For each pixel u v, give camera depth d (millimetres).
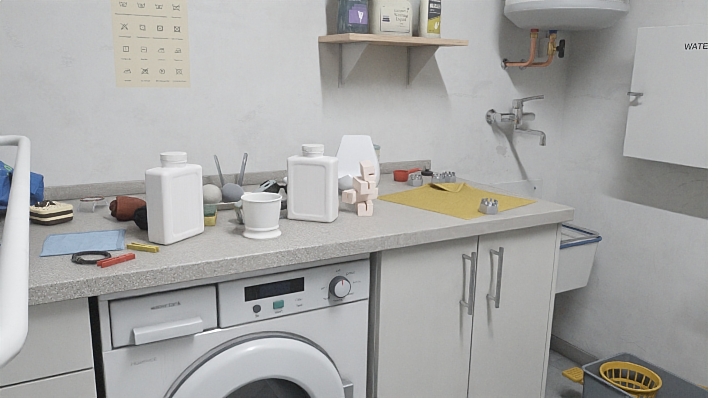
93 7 1543
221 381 1177
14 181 499
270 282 1233
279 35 1814
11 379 1001
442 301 1469
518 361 1663
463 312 1514
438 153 2219
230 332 1214
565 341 2609
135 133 1659
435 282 1444
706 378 2057
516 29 2291
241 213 1365
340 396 1338
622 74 2246
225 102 1771
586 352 2508
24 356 1004
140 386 1140
